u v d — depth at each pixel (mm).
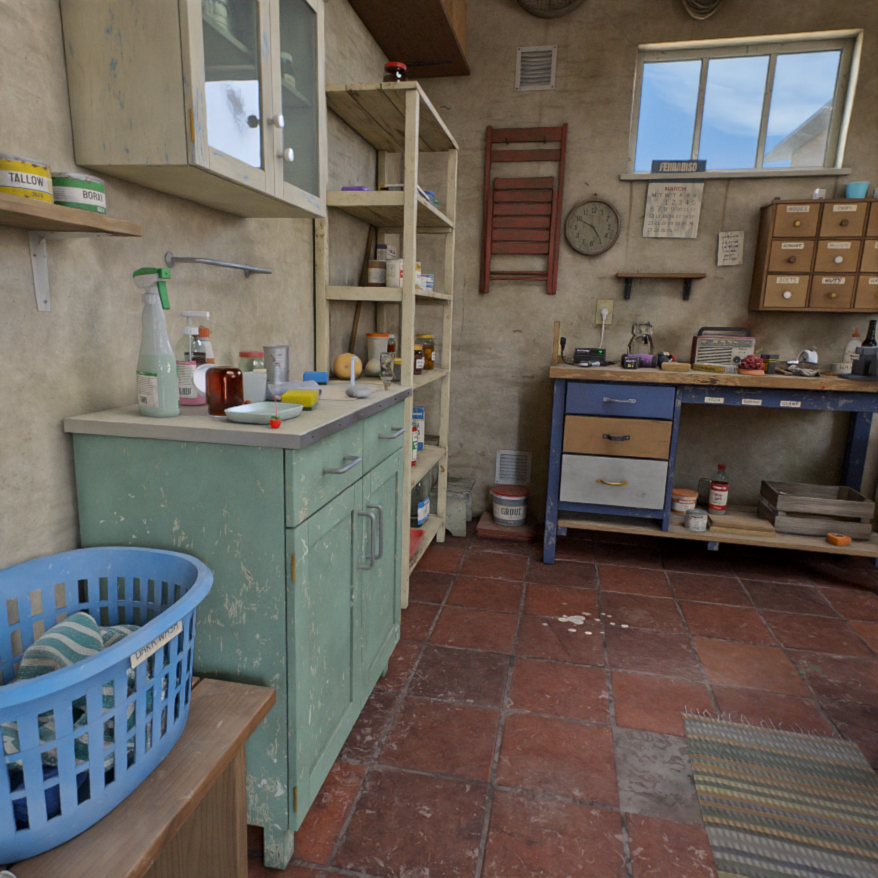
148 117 1102
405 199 2088
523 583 2621
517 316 3217
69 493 1182
